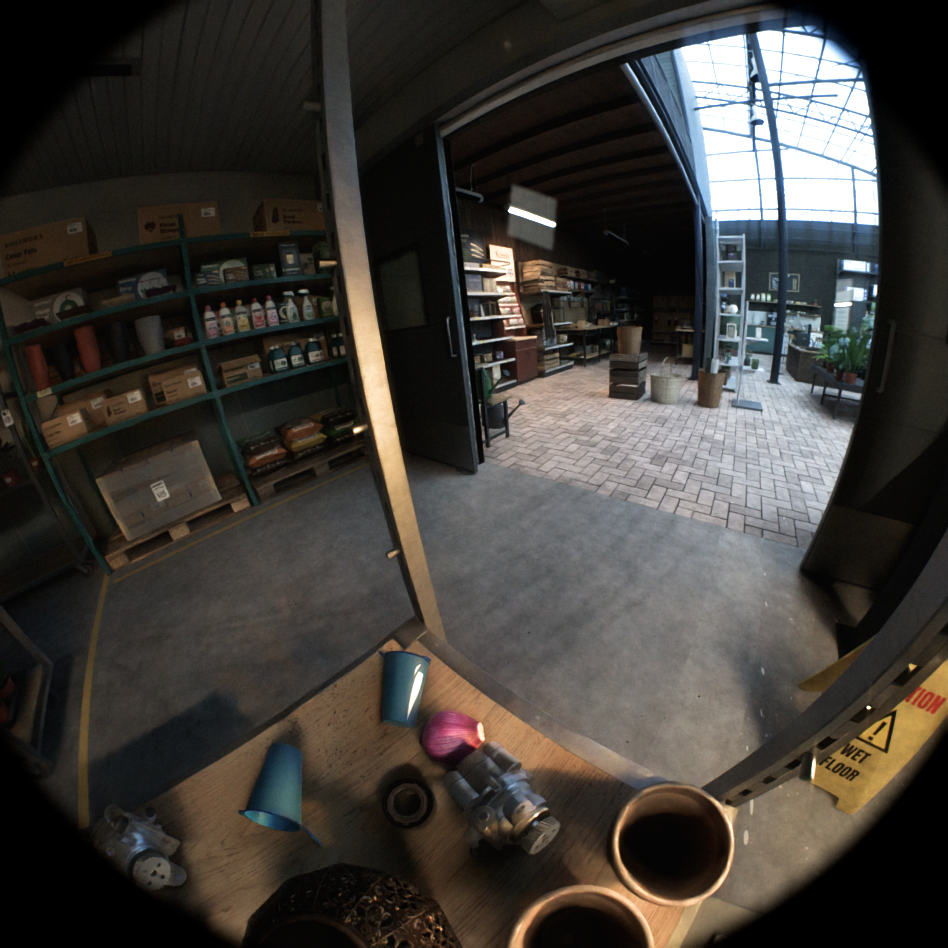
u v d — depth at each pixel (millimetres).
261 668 1025
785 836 312
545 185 3877
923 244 411
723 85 3874
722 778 221
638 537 1577
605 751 296
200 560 1684
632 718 772
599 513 1826
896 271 519
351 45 1041
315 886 114
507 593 1360
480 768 251
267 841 195
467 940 120
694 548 1420
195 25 545
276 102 1367
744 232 7089
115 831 110
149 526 1763
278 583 1502
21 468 1303
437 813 250
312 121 1712
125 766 523
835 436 2286
